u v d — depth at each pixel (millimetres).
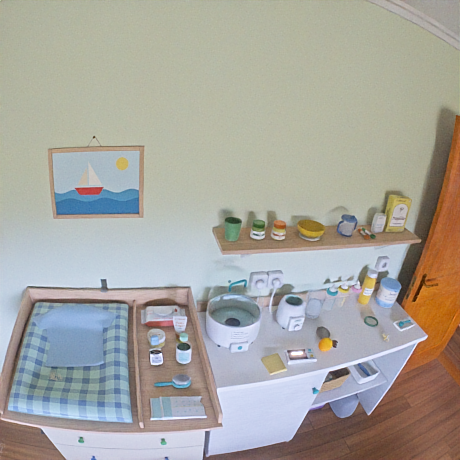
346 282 1654
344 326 1546
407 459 1389
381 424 1733
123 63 1056
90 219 1280
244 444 1507
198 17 1042
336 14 1134
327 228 1529
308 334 1485
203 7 1027
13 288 1311
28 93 994
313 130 1349
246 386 1187
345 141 1407
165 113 1180
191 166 1295
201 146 1270
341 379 1626
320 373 1280
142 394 1015
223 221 1432
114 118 1138
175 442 1271
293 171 1410
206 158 1296
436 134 1520
